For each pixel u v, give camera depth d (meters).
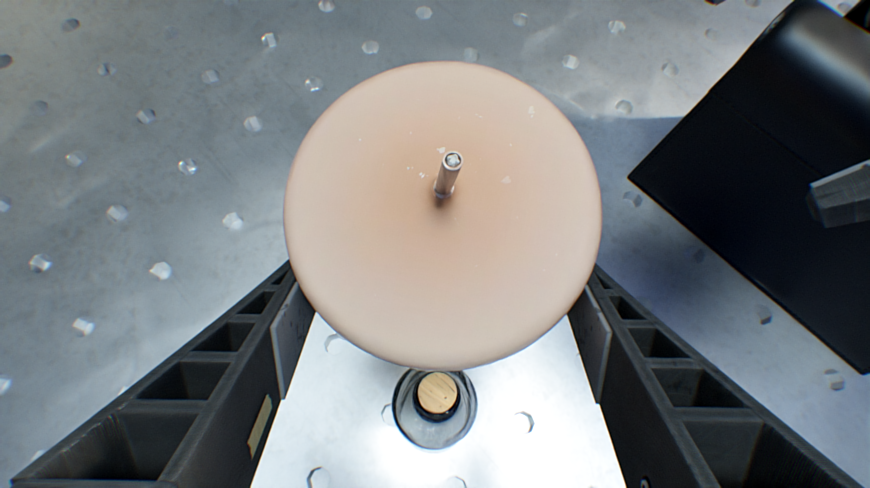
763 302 0.343
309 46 0.406
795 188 0.286
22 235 0.344
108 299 0.330
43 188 0.356
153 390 0.087
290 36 0.409
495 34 0.416
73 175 0.361
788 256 0.314
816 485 0.072
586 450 0.307
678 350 0.098
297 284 0.121
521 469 0.302
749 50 0.262
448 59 0.406
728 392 0.087
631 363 0.094
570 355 0.327
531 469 0.302
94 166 0.364
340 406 0.312
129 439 0.083
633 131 0.387
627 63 0.410
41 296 0.330
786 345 0.333
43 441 0.300
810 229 0.293
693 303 0.341
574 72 0.405
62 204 0.353
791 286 0.325
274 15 0.416
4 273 0.334
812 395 0.322
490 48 0.411
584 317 0.121
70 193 0.356
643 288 0.344
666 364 0.093
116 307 0.329
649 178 0.357
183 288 0.334
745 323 0.337
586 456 0.306
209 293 0.334
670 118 0.392
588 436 0.310
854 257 0.284
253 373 0.095
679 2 0.434
